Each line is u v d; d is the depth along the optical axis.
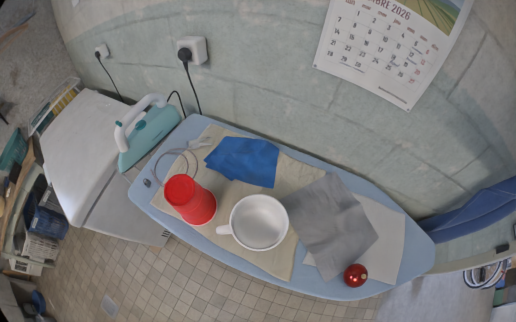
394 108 0.305
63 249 0.693
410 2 0.122
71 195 0.337
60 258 0.624
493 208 0.162
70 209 0.311
